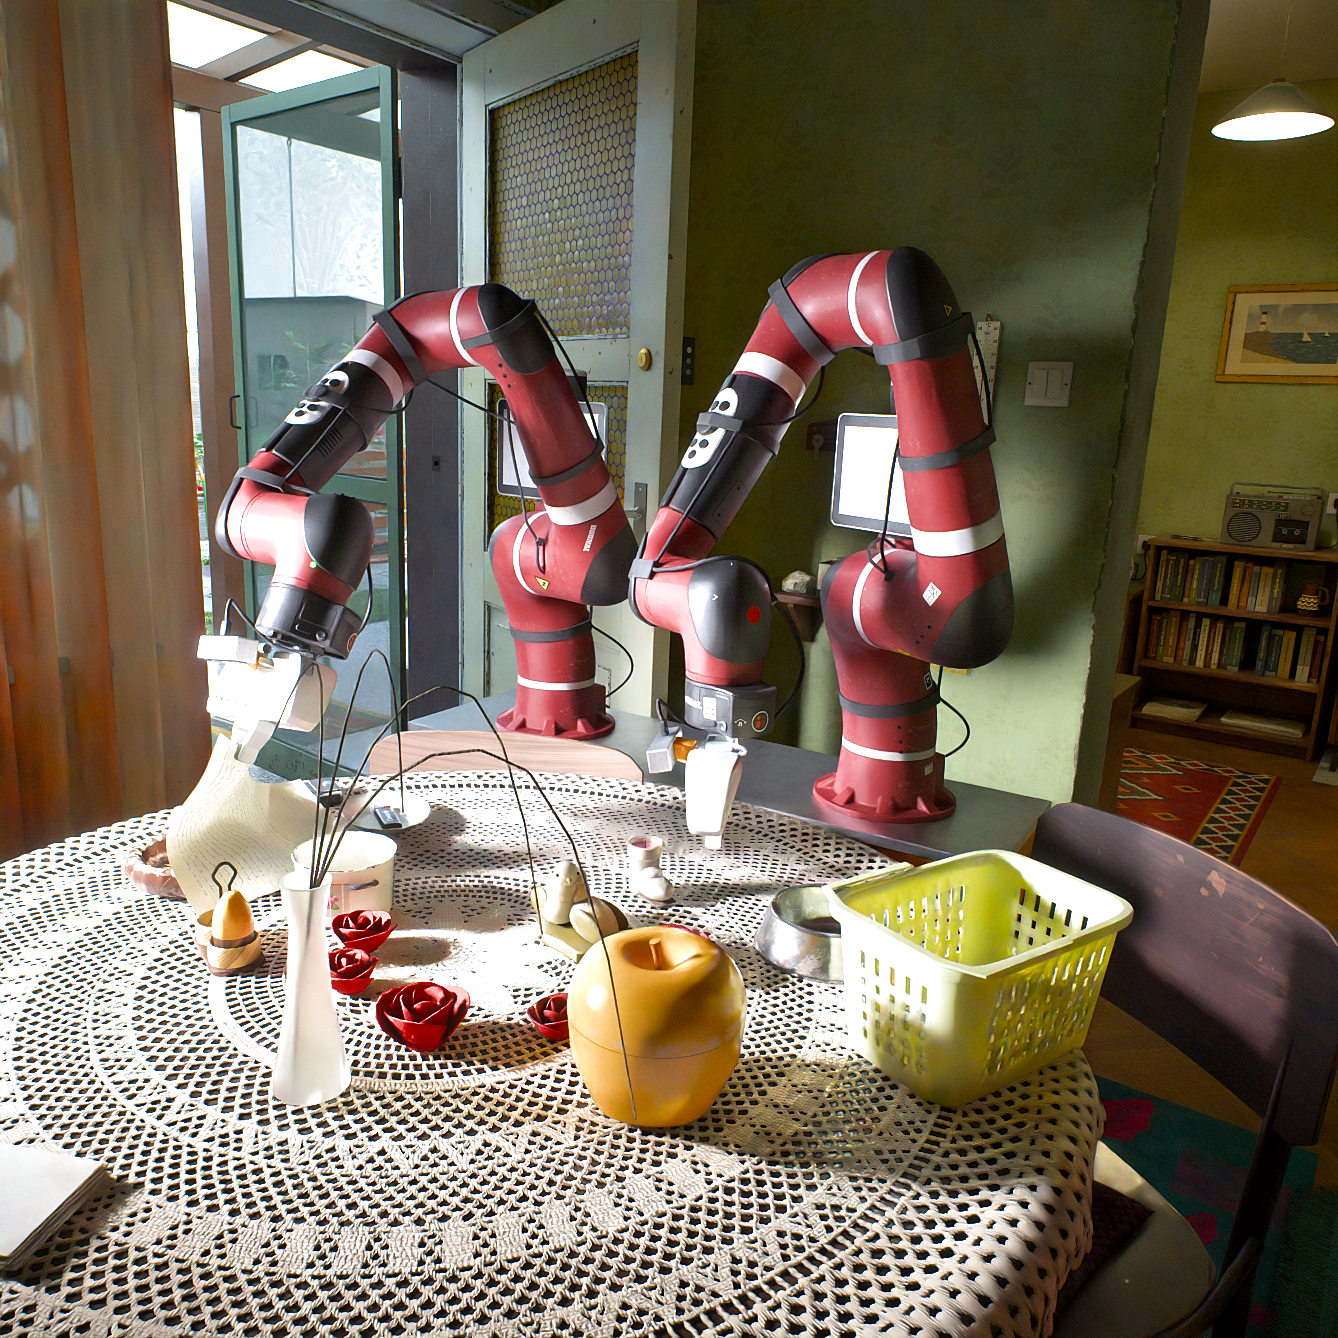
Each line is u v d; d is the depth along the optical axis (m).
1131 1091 2.176
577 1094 0.855
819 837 1.368
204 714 2.081
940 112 2.123
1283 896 1.072
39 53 1.653
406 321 1.485
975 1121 0.846
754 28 2.312
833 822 1.546
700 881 1.246
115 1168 0.755
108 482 1.873
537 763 1.632
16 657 1.800
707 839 1.237
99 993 0.968
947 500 1.263
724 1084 0.823
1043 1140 0.811
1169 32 1.886
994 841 1.503
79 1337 0.622
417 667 3.108
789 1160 0.791
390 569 3.121
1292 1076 1.040
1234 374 4.617
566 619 1.858
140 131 1.816
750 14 2.312
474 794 1.486
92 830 1.942
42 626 1.780
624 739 1.885
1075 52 1.973
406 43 2.512
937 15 2.098
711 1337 0.639
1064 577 2.132
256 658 1.202
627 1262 0.693
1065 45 1.981
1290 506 4.367
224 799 1.243
